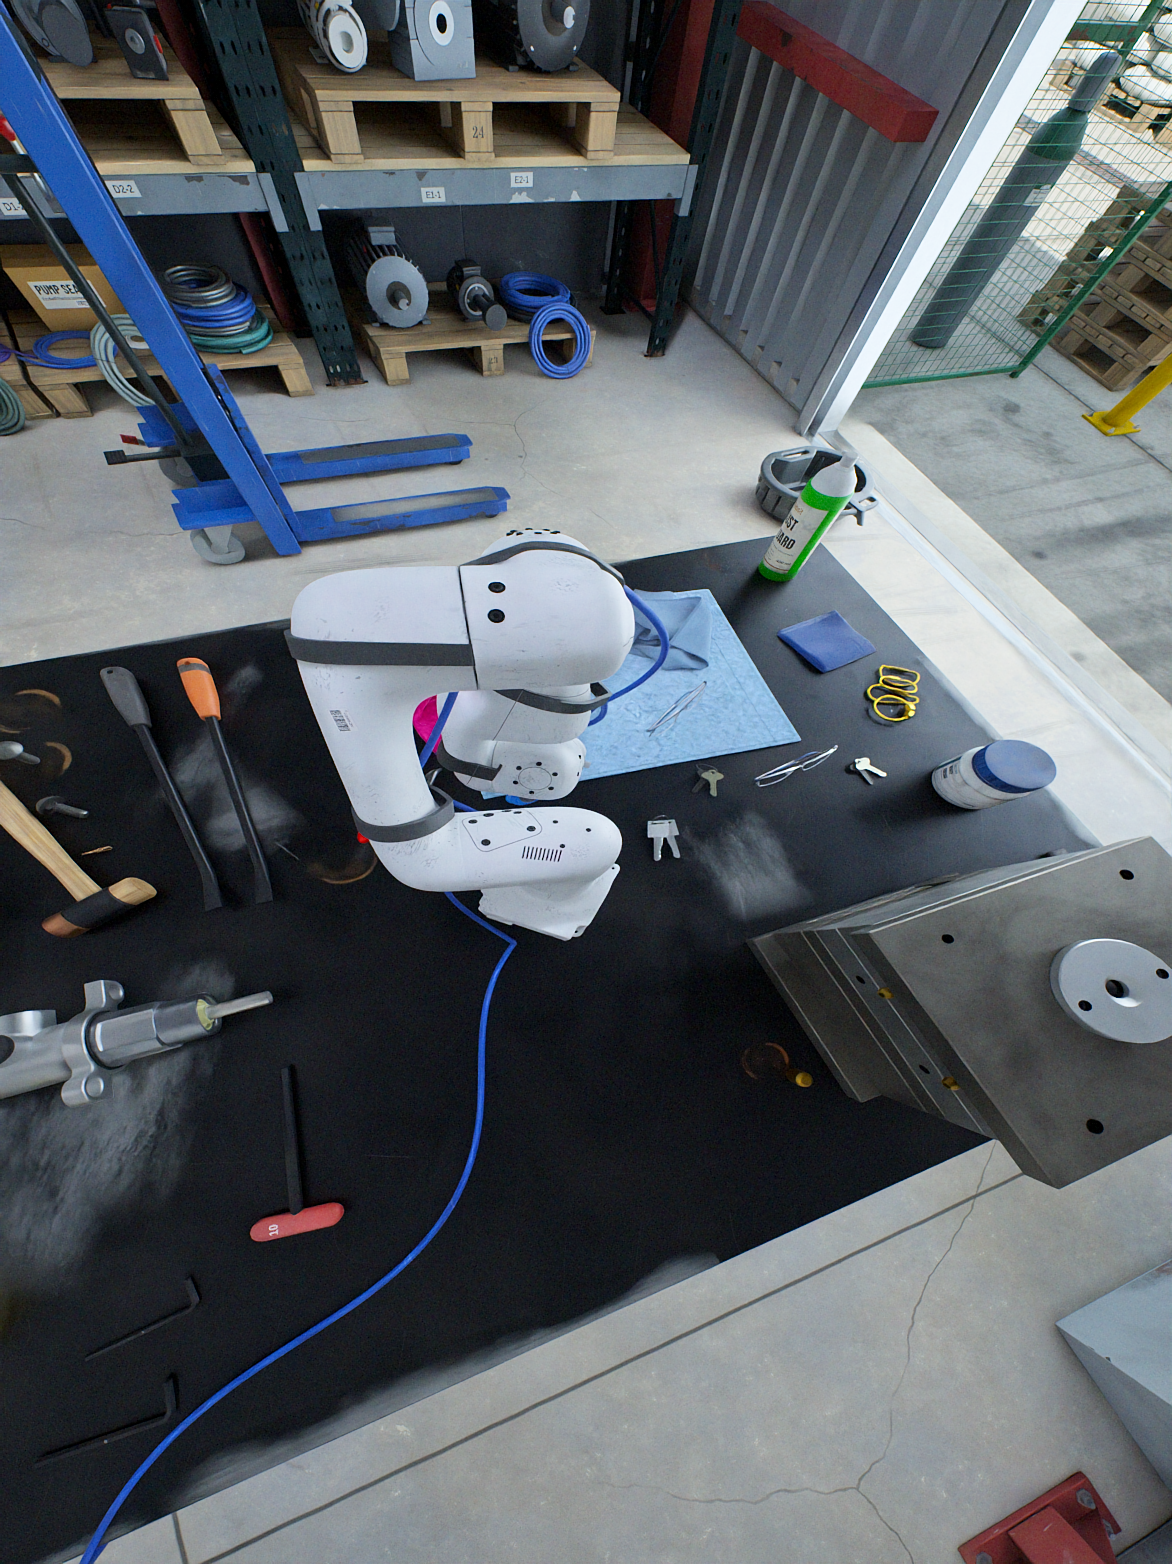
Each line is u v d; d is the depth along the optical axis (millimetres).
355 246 2087
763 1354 1187
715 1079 577
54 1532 414
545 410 2357
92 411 2115
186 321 1979
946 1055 389
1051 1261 1302
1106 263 2323
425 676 268
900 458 2446
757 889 663
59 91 1413
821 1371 1185
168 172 1609
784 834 695
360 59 1537
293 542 1848
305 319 2255
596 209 2345
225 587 1849
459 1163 528
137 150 1602
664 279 2280
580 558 278
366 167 1717
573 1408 1127
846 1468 1128
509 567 258
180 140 1580
